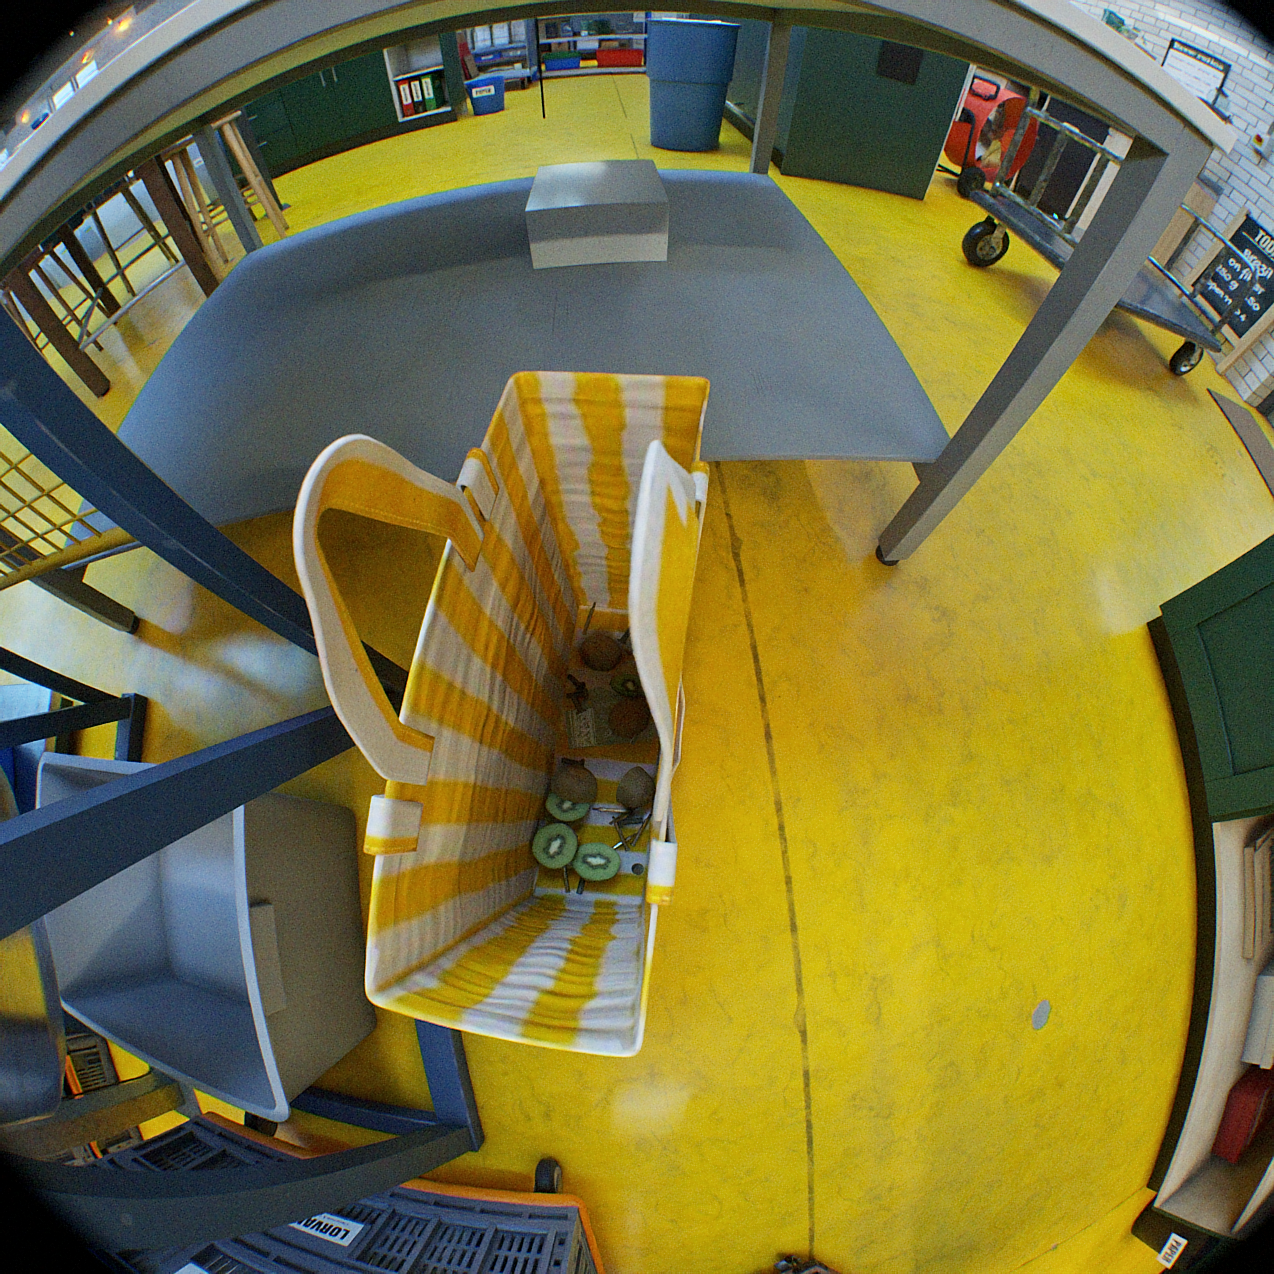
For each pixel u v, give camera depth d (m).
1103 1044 0.460
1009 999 0.522
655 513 0.128
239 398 0.615
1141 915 0.553
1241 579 0.482
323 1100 0.401
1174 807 0.626
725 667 0.714
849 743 0.677
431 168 1.583
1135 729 0.686
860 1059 0.502
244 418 0.595
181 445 0.581
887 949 0.567
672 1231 0.372
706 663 0.715
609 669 0.701
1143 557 0.835
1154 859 0.591
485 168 1.519
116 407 0.983
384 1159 0.241
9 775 0.428
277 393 0.613
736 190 0.912
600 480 0.460
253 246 0.878
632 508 0.497
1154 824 0.616
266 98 1.306
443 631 0.282
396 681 0.546
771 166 1.555
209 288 1.110
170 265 1.503
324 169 1.863
